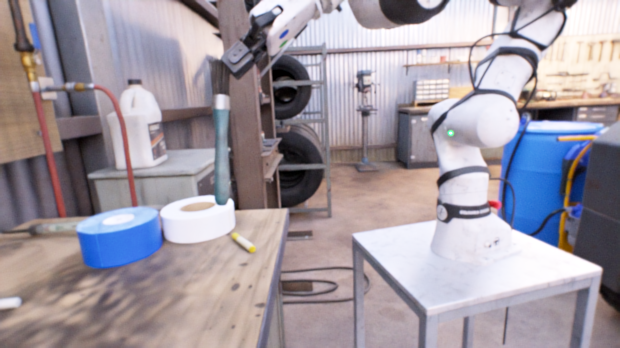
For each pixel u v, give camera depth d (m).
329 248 2.555
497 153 4.941
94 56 1.179
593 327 1.615
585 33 5.288
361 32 5.303
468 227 0.786
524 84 0.744
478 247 0.791
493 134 0.670
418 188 4.034
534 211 2.086
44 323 0.449
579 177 1.964
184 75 2.298
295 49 2.834
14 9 0.790
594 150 1.542
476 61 5.101
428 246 0.884
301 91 2.956
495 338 1.566
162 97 1.914
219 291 0.502
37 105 0.844
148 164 1.127
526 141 2.065
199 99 2.566
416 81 5.166
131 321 0.443
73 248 0.682
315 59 5.408
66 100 1.175
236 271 0.558
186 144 2.267
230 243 0.669
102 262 0.591
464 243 0.793
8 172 0.960
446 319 0.652
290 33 0.535
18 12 0.796
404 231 0.986
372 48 5.255
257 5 0.521
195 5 2.377
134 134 1.098
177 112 1.875
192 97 2.416
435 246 0.849
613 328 1.604
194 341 0.401
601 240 1.518
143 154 1.117
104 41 1.240
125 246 0.596
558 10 0.671
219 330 0.417
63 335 0.423
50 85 0.935
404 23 0.511
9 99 0.826
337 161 5.795
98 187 1.099
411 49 5.364
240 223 0.774
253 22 0.518
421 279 0.731
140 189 1.100
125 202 1.111
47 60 1.118
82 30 1.131
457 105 0.753
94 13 1.192
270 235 0.698
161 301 0.484
